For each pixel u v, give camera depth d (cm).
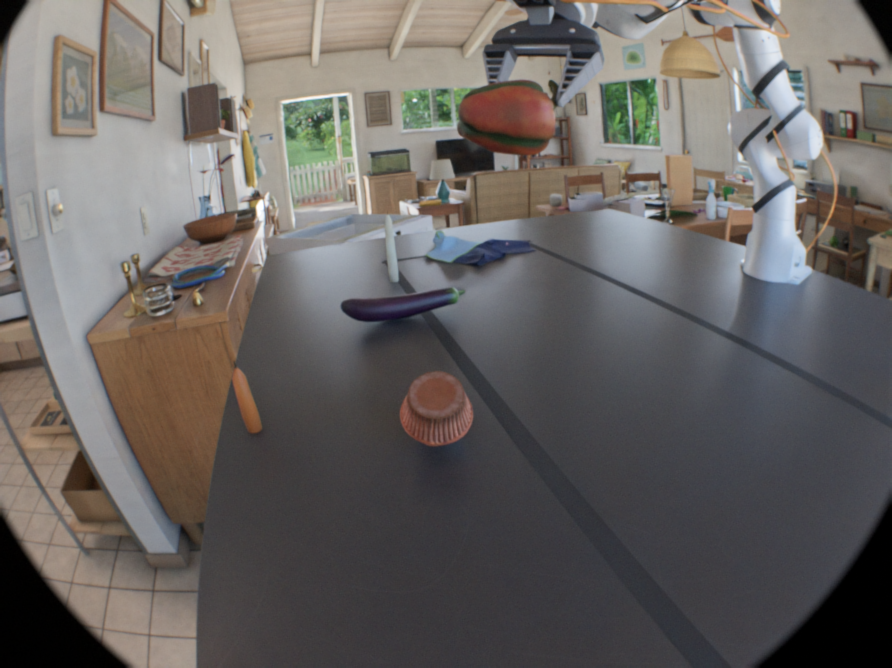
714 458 37.5
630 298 81.8
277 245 213.2
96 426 92.5
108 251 118.1
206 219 211.7
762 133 76.2
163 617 86.4
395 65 654.9
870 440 30.4
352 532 34.7
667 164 258.4
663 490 35.2
